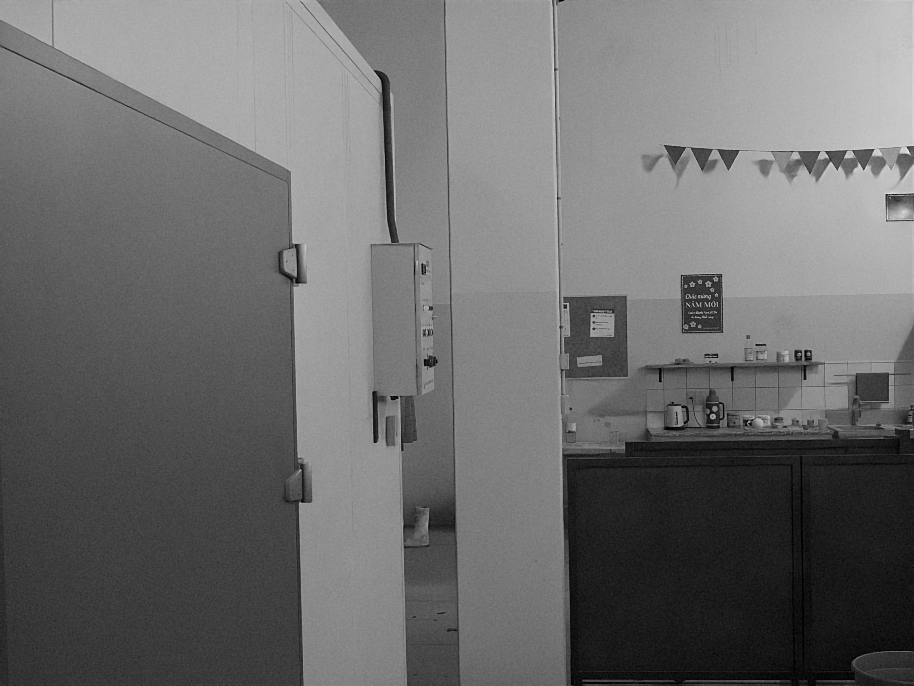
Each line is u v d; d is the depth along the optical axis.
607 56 10.755
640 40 10.724
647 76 10.724
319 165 3.604
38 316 1.436
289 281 2.719
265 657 2.442
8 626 1.341
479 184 5.618
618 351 10.781
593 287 10.807
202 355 2.071
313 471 3.439
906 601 5.855
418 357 4.483
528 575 5.630
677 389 10.739
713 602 5.948
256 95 2.894
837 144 10.571
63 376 1.504
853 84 10.548
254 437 2.396
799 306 10.631
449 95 5.624
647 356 10.771
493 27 5.598
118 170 1.701
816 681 6.034
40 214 1.447
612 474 5.986
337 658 3.719
